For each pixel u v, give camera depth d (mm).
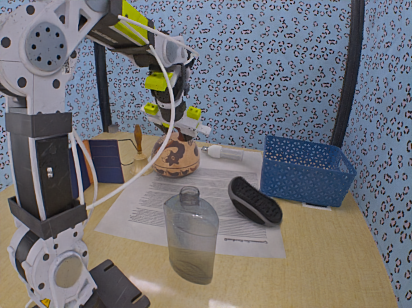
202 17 690
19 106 166
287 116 754
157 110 504
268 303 287
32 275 149
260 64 705
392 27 336
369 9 437
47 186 159
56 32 133
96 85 906
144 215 484
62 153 172
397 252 282
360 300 257
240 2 628
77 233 198
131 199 538
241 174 670
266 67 703
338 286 295
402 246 272
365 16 472
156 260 369
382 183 397
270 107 761
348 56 576
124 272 337
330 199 503
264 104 763
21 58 115
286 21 610
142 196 552
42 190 156
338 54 597
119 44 268
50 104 155
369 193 452
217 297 302
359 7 477
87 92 859
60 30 135
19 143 155
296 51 645
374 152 454
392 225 324
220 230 447
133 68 860
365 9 462
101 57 848
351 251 364
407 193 295
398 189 328
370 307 239
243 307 284
